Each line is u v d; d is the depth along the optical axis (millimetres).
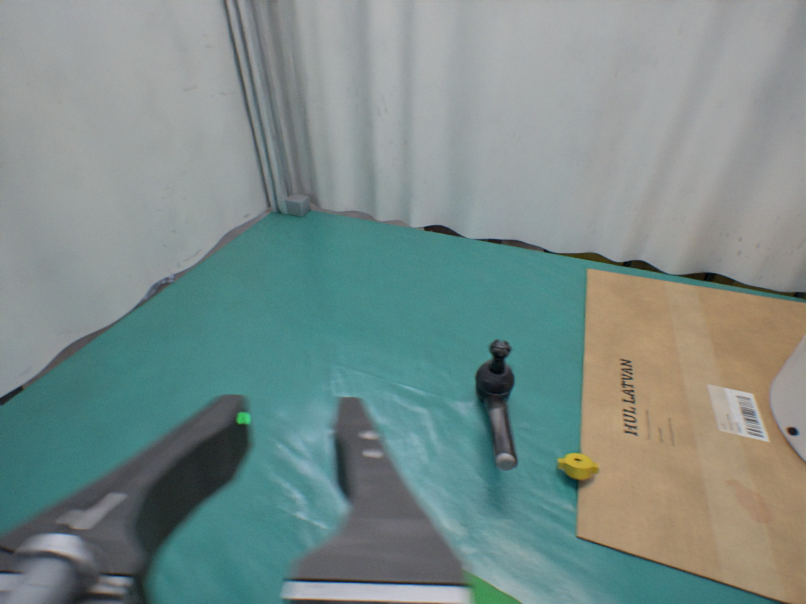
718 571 396
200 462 150
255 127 872
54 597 90
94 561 98
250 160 913
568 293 732
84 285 639
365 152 882
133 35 630
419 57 727
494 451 422
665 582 394
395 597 99
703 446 496
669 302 701
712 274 1109
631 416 530
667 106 642
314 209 2652
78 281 631
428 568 104
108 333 673
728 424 519
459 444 509
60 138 572
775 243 690
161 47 681
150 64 665
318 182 958
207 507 455
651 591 388
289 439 518
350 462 139
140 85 652
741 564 400
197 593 393
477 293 736
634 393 558
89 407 561
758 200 681
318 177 951
